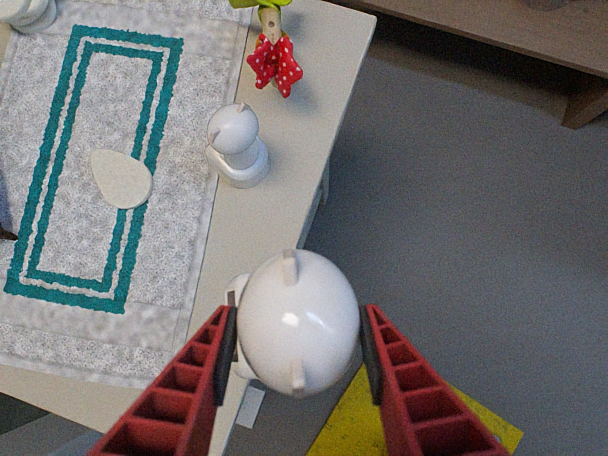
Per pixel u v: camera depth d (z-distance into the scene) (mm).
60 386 425
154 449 92
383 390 111
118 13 471
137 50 464
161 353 421
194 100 454
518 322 1124
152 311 426
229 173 412
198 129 449
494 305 1133
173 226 437
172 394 99
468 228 1162
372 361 115
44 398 424
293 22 465
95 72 463
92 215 442
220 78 456
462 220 1166
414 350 115
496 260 1148
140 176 437
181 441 85
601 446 1076
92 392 423
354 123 1216
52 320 430
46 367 424
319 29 462
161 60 462
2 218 446
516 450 1084
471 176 1181
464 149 1192
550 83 1205
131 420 91
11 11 433
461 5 949
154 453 92
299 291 120
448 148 1194
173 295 428
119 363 421
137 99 457
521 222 1158
